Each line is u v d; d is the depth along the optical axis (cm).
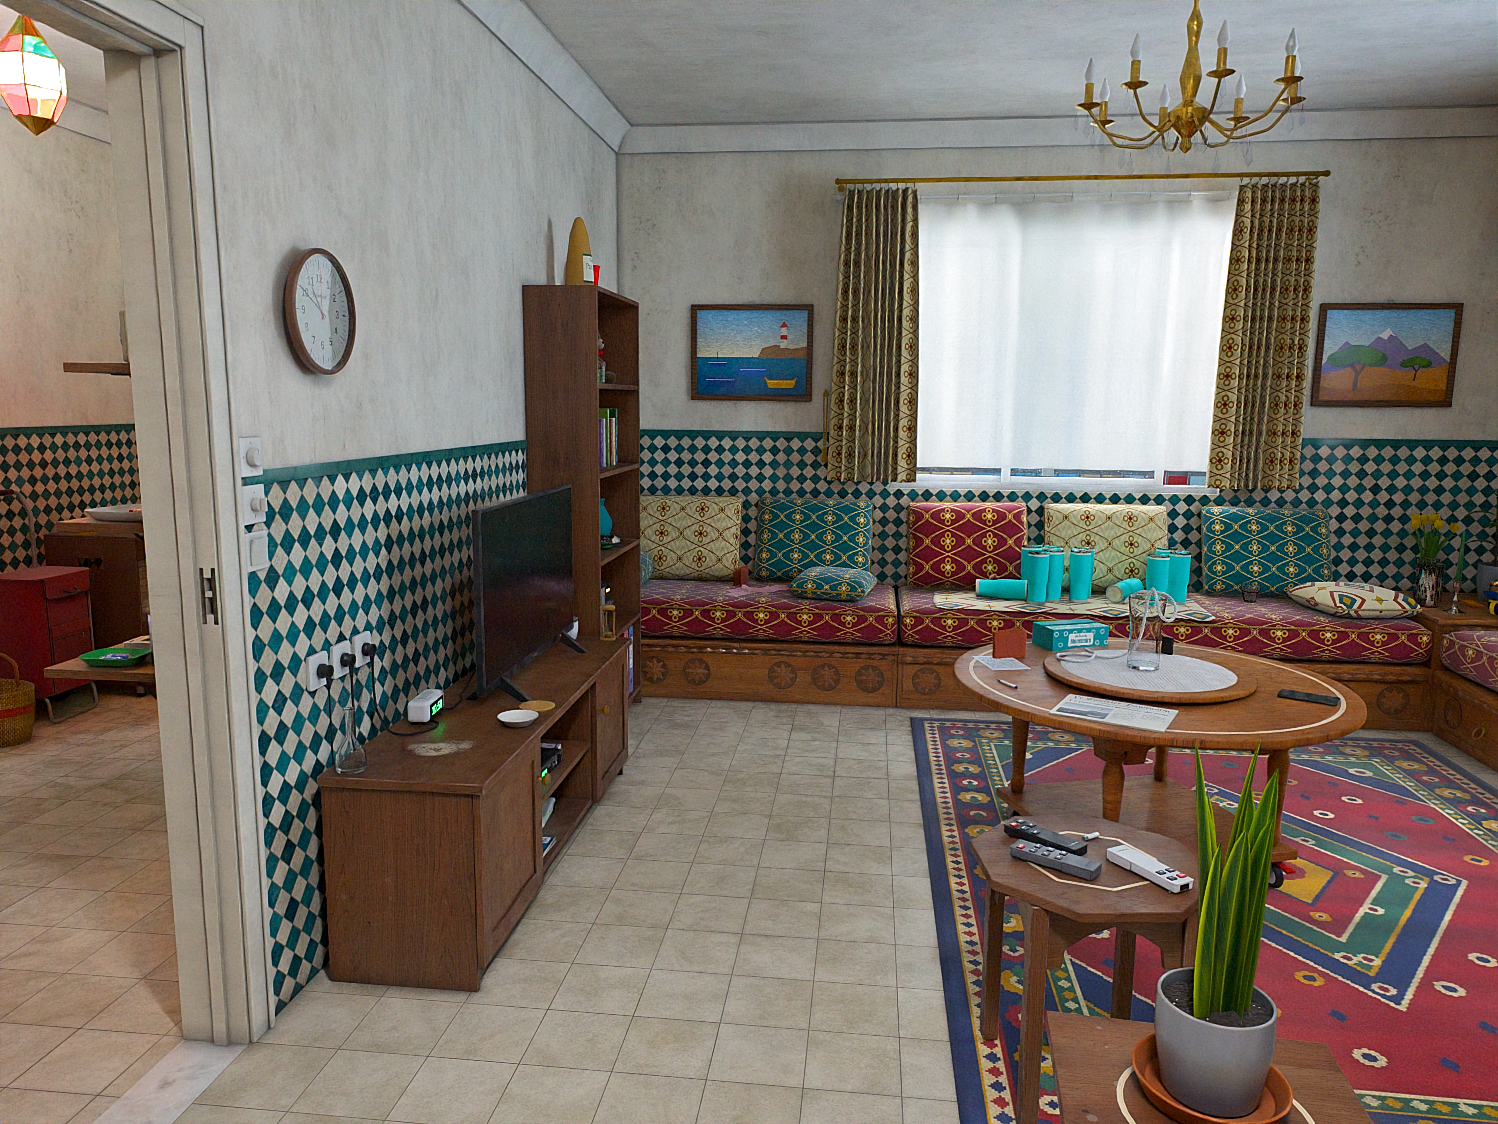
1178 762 408.4
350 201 260.0
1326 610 458.1
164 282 201.3
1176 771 398.4
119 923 278.1
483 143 346.0
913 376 504.0
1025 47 392.4
